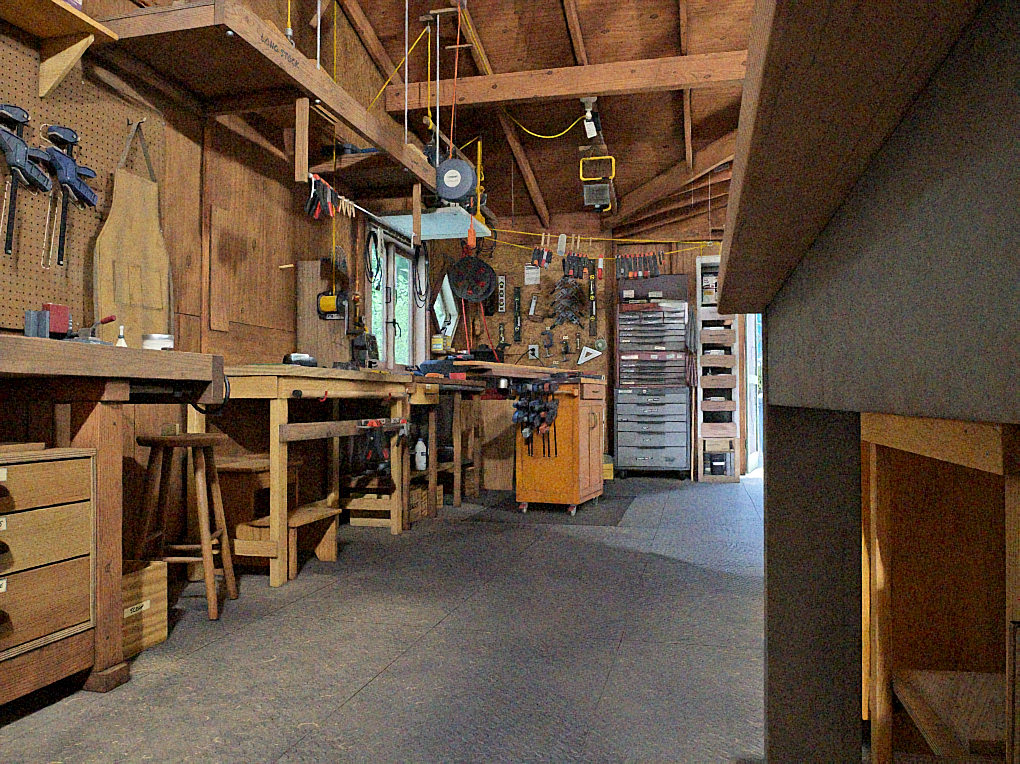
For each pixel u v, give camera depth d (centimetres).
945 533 155.9
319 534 365.8
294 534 327.2
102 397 200.0
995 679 137.9
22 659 176.8
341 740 171.4
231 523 334.2
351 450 486.9
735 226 39.2
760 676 210.3
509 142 608.9
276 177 402.5
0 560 171.1
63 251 255.0
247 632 251.9
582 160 599.5
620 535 432.7
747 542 409.0
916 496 157.4
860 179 29.3
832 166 28.5
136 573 230.1
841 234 33.4
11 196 236.0
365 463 507.0
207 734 174.0
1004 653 152.8
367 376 388.6
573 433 505.4
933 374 20.4
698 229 793.3
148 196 297.6
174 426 275.1
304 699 195.2
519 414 500.1
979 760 47.2
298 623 262.5
